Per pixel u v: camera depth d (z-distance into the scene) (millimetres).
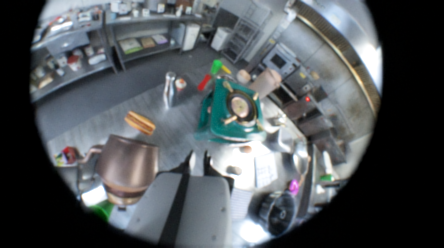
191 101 550
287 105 1826
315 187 245
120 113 353
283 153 476
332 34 995
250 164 389
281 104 1979
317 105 1291
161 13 1315
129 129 329
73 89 749
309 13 1192
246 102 369
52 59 474
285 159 444
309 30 1439
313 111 1521
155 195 53
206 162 125
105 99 949
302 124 1606
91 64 908
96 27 623
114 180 103
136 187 122
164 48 1719
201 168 327
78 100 727
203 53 2546
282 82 1811
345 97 1104
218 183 77
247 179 327
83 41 584
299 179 336
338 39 924
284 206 190
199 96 594
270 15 1936
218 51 2941
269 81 527
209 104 476
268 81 532
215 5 1917
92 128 247
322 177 286
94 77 1033
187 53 2294
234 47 3056
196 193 62
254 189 291
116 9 807
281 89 2440
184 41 1986
